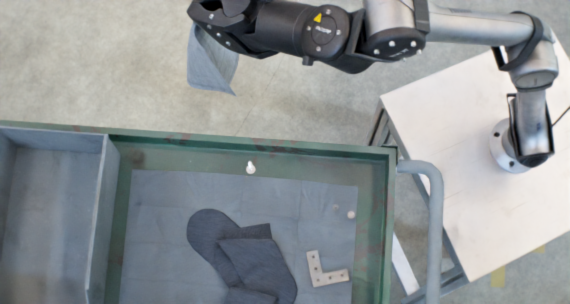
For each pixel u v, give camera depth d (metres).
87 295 1.133
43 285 1.243
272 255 1.249
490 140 1.355
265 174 1.304
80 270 1.251
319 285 1.244
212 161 1.311
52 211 1.280
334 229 1.275
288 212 1.284
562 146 1.362
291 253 1.263
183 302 1.240
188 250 1.264
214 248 1.261
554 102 1.388
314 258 1.257
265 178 1.301
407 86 1.396
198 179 1.301
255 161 1.311
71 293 1.239
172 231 1.274
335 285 1.248
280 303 1.235
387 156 1.287
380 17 0.808
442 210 1.246
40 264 1.253
